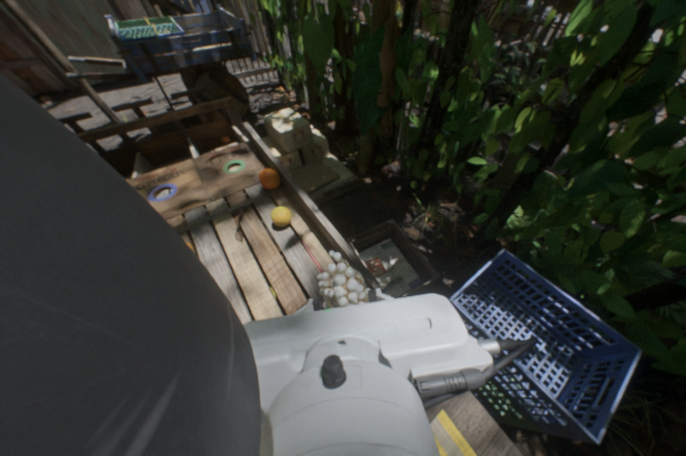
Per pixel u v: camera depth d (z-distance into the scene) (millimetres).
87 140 1067
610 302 969
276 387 145
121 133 1120
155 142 1258
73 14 2686
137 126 1138
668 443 1009
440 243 1643
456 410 426
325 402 91
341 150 2260
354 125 2445
